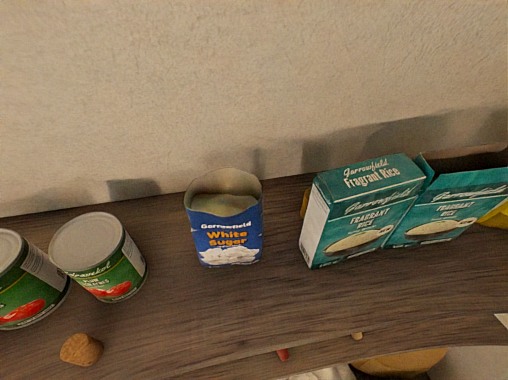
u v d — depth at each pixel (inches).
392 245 17.34
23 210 19.33
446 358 53.35
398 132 20.50
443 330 26.74
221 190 15.21
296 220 19.05
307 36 14.04
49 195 18.72
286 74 15.33
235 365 24.77
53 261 12.69
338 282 16.46
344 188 12.22
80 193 19.08
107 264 13.11
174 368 13.89
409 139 21.31
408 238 16.85
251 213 13.08
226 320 15.18
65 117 14.87
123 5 11.78
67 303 15.81
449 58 16.70
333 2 13.15
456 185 13.27
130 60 13.33
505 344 26.85
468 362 49.20
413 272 16.87
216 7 12.37
